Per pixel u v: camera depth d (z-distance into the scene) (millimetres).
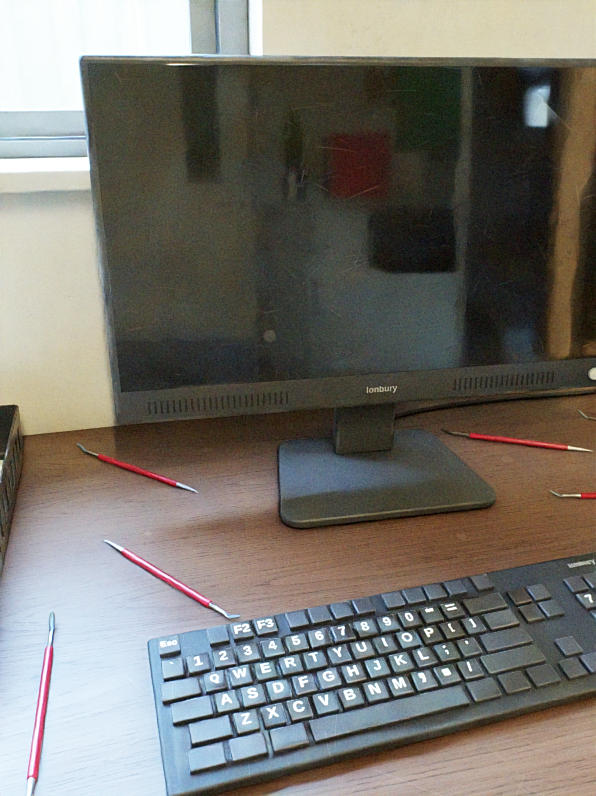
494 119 675
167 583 645
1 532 674
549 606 592
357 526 726
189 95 616
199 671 526
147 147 624
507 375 772
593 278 752
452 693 515
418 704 507
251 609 616
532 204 711
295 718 494
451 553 688
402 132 662
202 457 849
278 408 733
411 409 955
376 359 735
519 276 735
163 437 893
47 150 838
